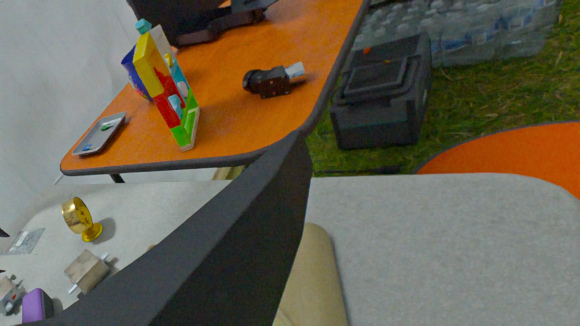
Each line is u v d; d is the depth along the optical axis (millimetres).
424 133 1128
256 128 505
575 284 206
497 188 266
